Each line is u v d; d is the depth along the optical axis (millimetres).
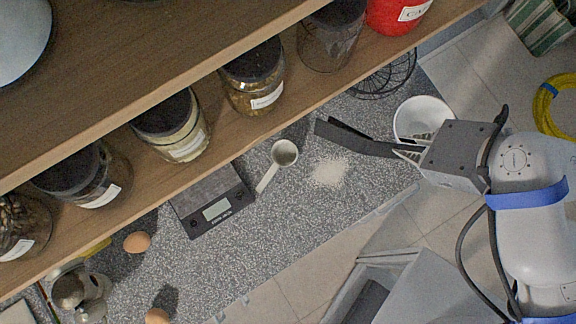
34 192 644
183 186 652
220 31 370
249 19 373
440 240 1930
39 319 1031
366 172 1064
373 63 688
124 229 1031
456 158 653
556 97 2061
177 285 1009
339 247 1919
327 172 1062
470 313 1025
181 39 368
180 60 365
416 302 1028
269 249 1027
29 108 356
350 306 1729
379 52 692
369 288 1644
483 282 1899
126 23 371
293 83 680
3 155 348
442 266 1044
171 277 1012
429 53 2094
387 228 1937
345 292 1749
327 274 1897
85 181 512
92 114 355
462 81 2070
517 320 543
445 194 1969
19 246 558
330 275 1896
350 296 1736
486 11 2096
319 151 1072
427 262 1046
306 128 1083
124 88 360
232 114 670
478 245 1928
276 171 1062
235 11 374
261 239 1031
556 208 502
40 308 1036
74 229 635
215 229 1034
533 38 2038
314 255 1911
